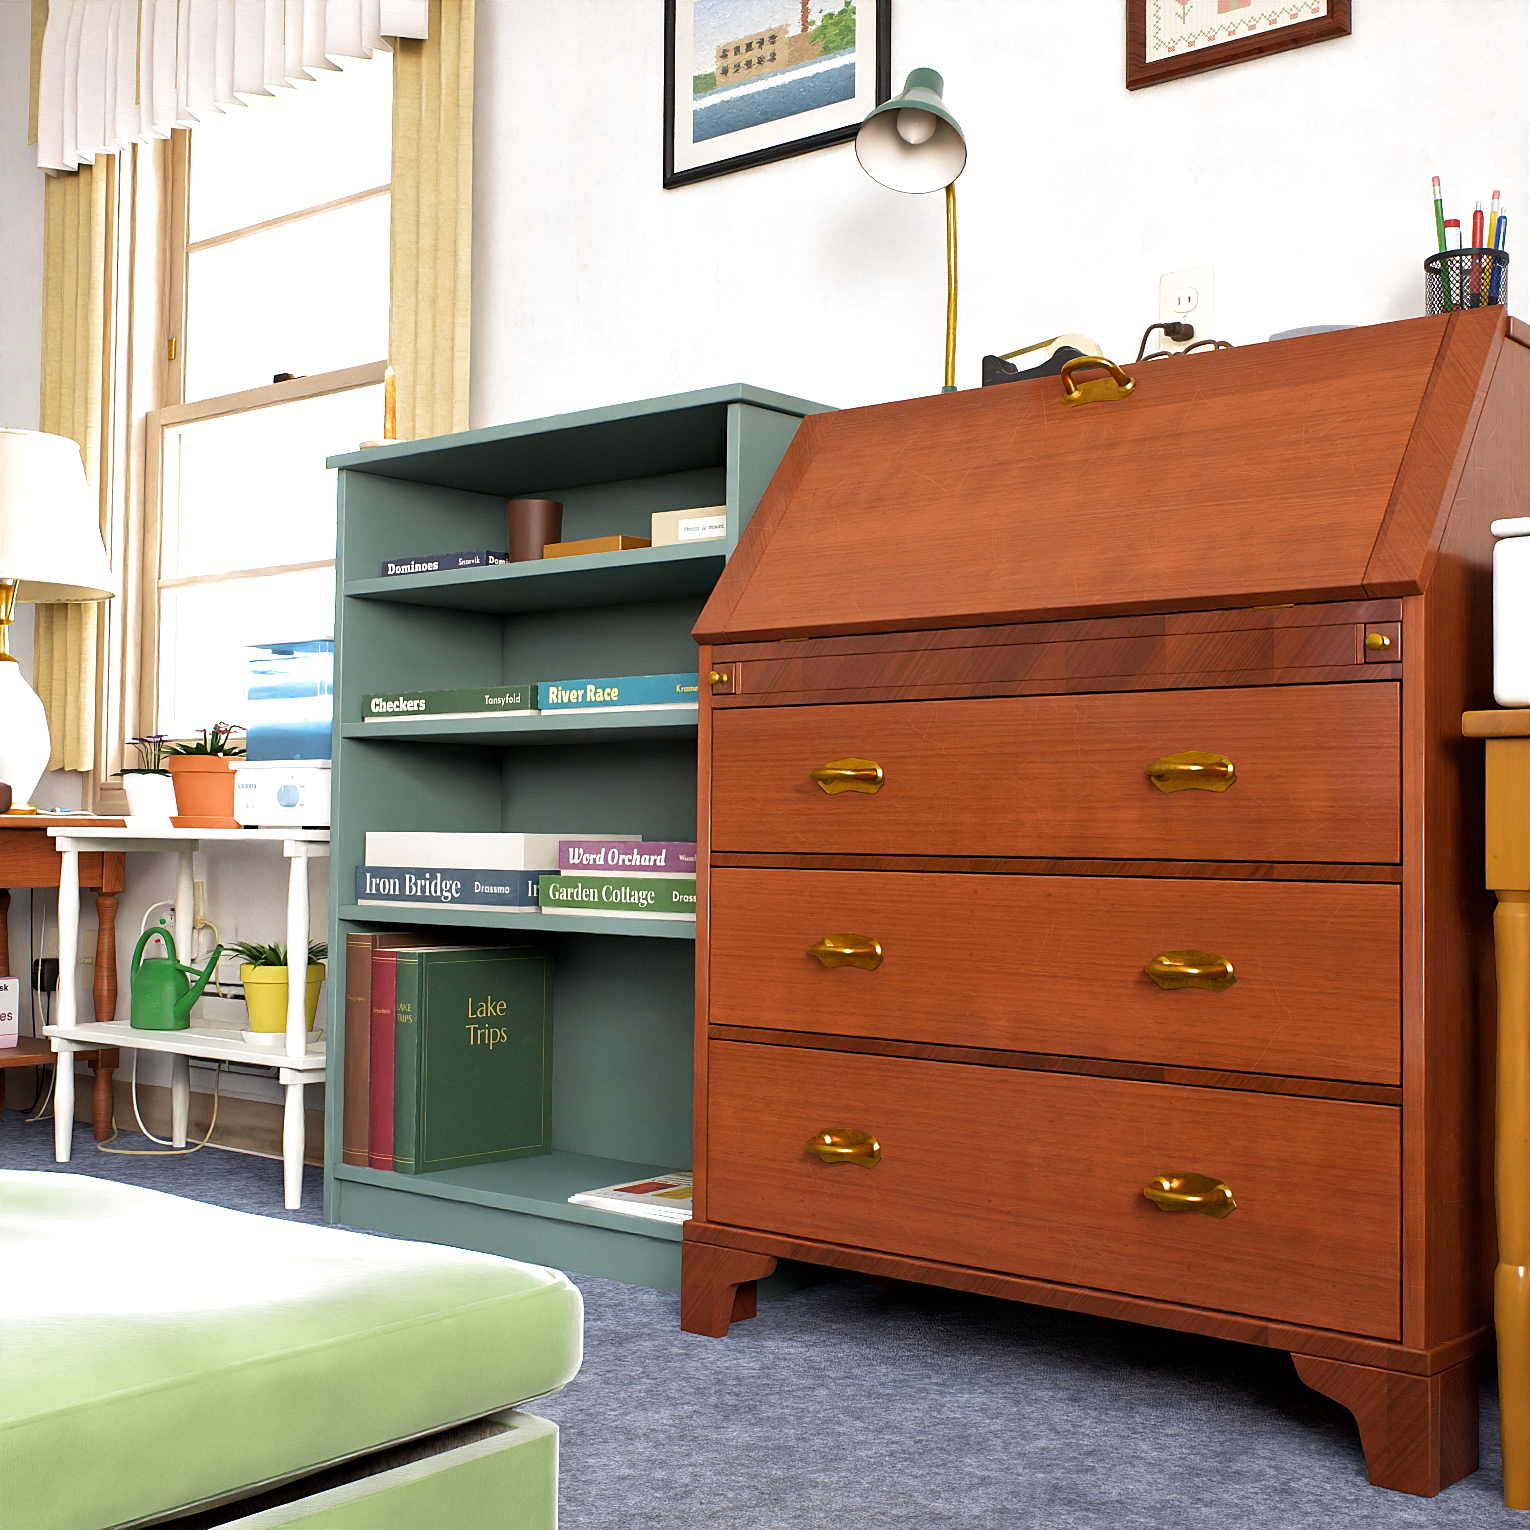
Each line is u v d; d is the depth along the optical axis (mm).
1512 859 1715
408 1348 815
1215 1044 1881
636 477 2962
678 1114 2869
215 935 3583
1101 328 2493
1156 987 1922
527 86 3176
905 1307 2411
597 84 3076
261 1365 762
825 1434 1896
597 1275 2557
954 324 2487
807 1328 2303
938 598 2098
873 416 2379
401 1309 833
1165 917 1919
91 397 3859
